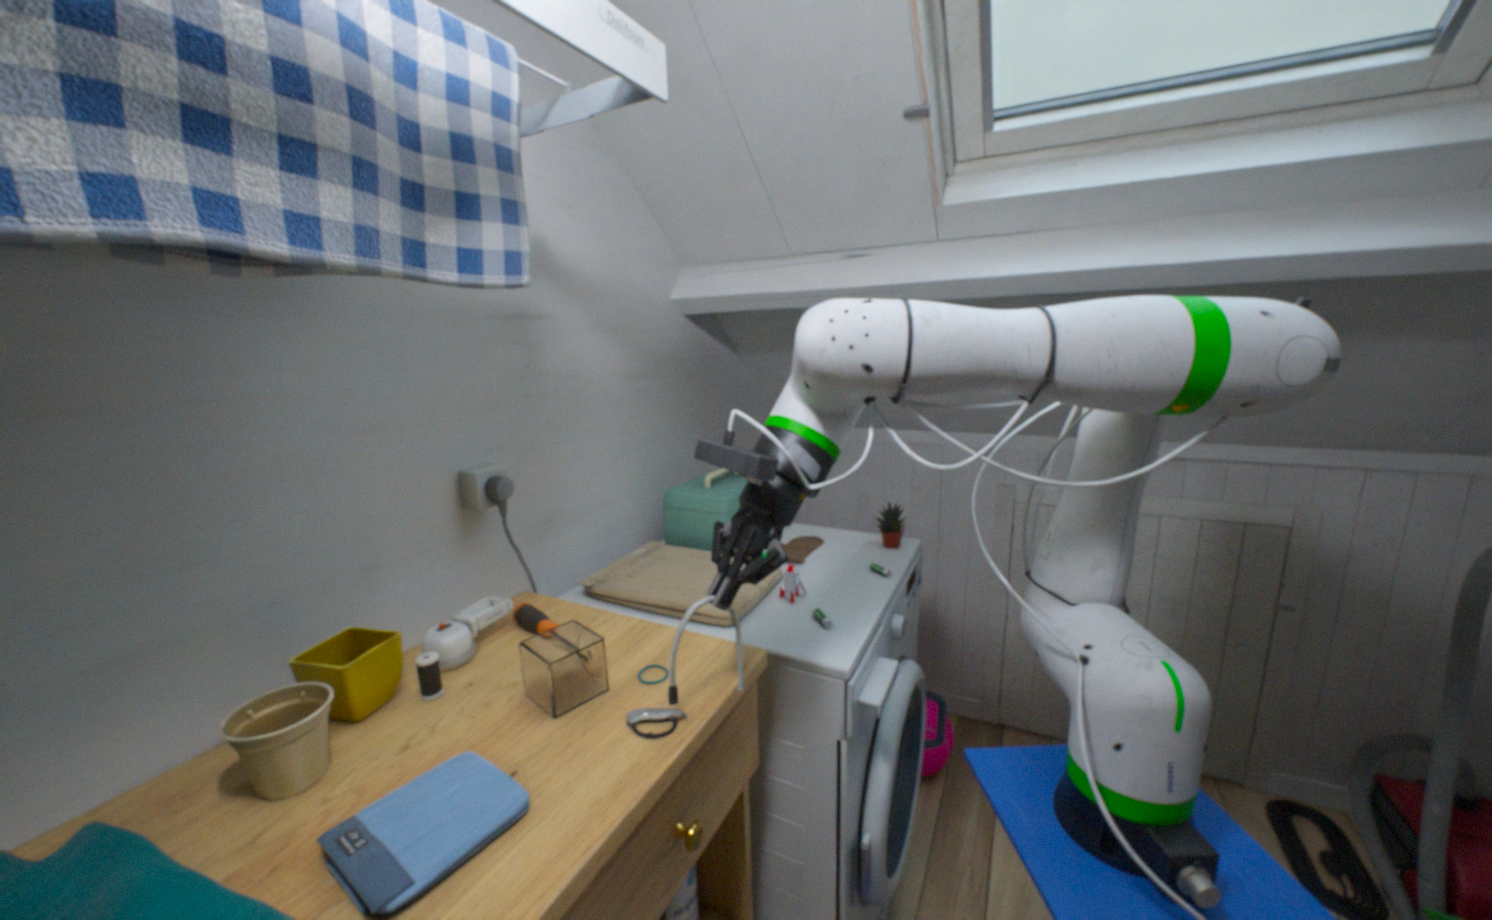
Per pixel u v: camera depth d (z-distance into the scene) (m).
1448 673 1.055
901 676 1.109
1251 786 1.629
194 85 0.350
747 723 0.812
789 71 0.940
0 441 0.500
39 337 0.516
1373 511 1.405
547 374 1.070
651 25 0.933
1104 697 0.653
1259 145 0.891
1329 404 1.280
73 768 0.553
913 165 1.032
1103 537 0.777
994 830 1.525
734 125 1.056
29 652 0.523
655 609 1.003
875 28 0.850
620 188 1.215
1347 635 1.475
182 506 0.615
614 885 0.555
